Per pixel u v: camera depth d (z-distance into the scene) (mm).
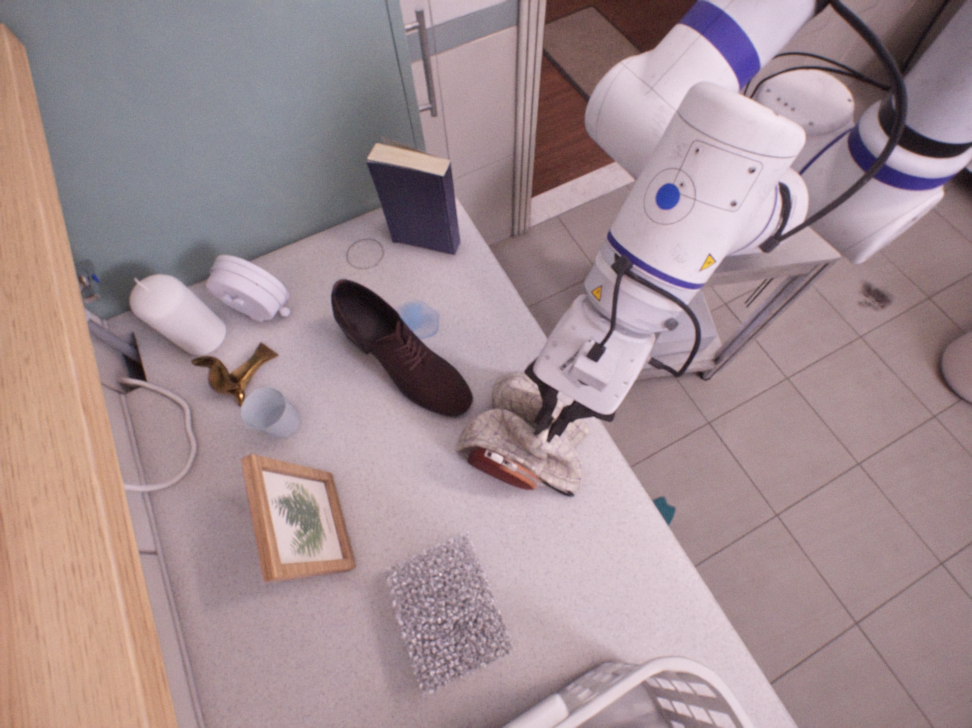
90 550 268
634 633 601
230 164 672
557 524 652
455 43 1168
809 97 840
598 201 2009
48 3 459
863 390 1671
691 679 427
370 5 592
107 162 596
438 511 661
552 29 2428
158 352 760
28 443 293
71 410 301
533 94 1393
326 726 567
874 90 2243
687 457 1588
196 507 667
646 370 1561
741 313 1794
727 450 1596
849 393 1667
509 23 1193
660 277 420
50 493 281
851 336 1752
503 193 1709
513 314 779
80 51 498
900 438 1604
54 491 281
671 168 389
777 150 361
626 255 428
